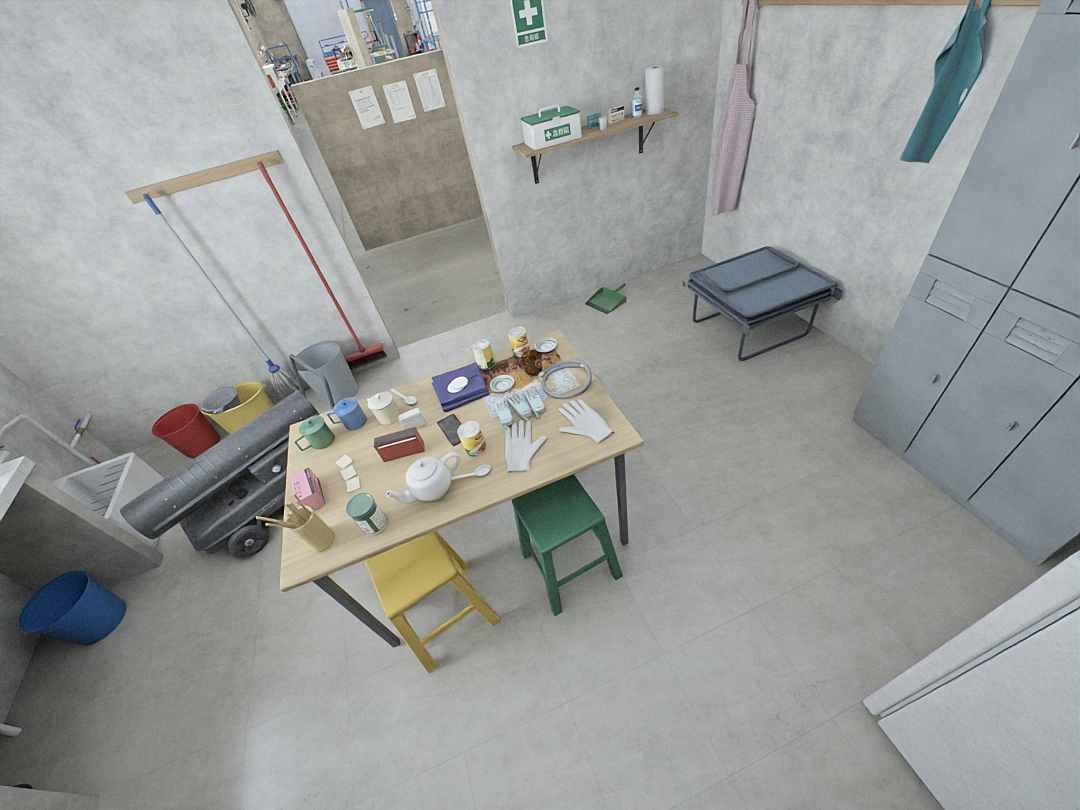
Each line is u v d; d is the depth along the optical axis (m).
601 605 1.859
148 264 2.418
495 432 1.614
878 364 2.037
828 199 2.465
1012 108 1.293
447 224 4.979
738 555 1.920
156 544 2.419
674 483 2.220
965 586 1.699
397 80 4.024
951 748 1.157
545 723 1.597
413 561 1.614
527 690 1.680
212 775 1.629
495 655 1.783
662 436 2.439
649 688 1.626
